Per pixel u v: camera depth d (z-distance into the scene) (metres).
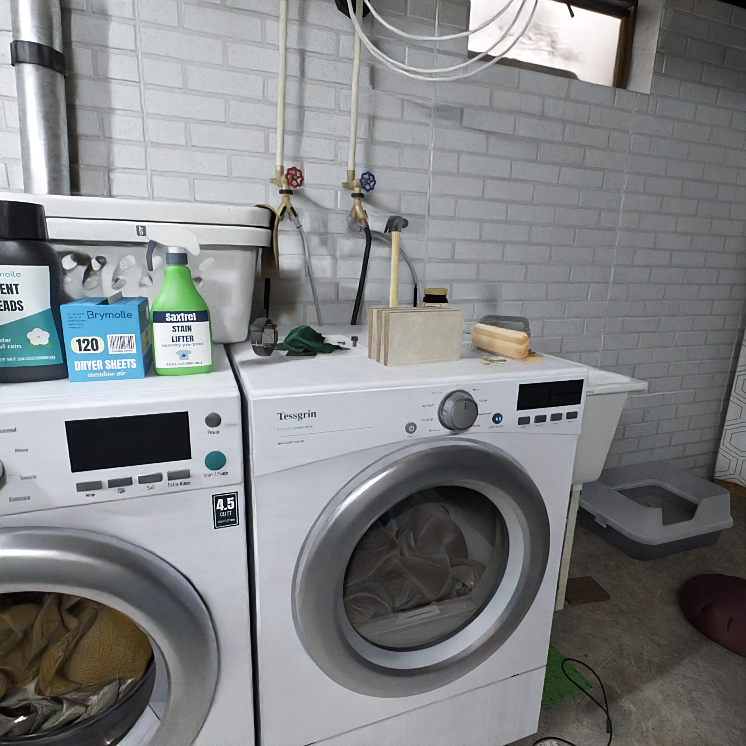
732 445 2.448
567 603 1.688
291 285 1.582
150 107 1.329
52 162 1.181
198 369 0.819
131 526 0.716
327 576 0.812
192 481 0.724
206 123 1.390
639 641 1.525
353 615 0.993
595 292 2.042
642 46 1.923
